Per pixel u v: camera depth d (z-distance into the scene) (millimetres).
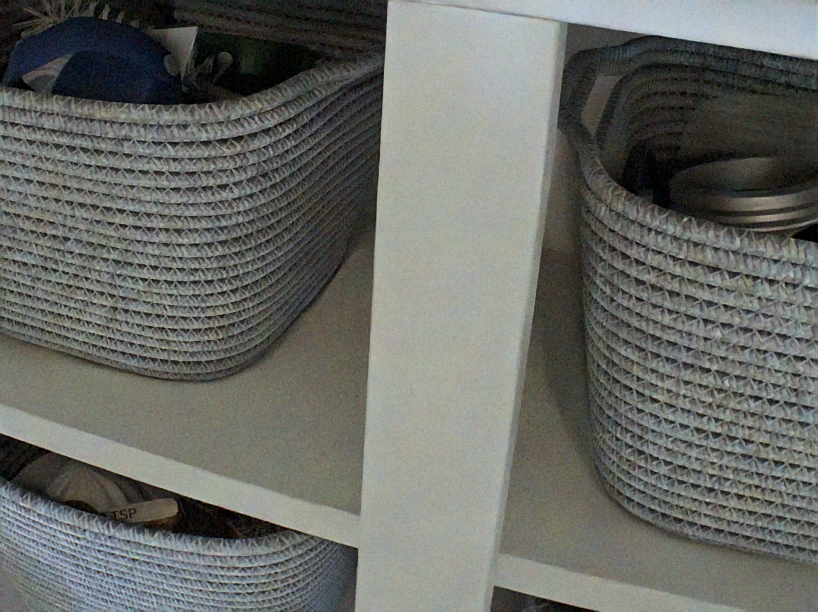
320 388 509
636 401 382
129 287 462
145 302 467
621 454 402
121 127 416
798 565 397
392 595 404
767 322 339
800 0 276
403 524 389
